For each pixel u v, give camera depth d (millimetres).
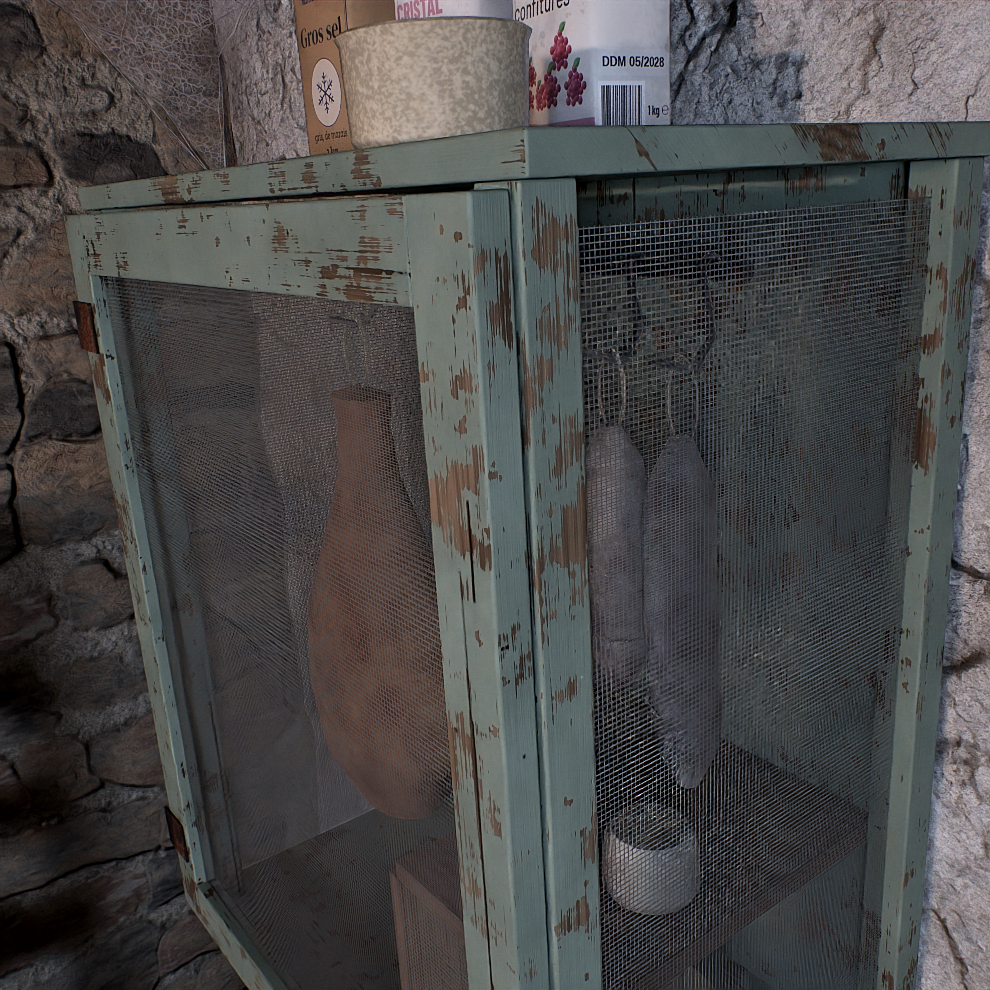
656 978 582
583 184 805
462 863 484
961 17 572
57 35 1243
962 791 686
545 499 412
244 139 1356
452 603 436
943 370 583
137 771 1495
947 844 702
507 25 467
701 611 543
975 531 629
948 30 579
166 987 1616
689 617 507
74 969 1509
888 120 620
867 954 728
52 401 1321
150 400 756
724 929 616
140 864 1542
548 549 419
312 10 787
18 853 1414
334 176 470
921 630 632
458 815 476
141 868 1545
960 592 656
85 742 1450
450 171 396
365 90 474
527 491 410
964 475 630
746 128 426
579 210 816
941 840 705
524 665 427
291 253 484
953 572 657
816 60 658
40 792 1419
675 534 488
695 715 532
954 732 677
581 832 469
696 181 713
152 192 668
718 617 527
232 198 569
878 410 637
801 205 648
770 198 666
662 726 517
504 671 420
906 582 632
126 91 1312
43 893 1462
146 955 1574
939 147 516
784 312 677
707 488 534
